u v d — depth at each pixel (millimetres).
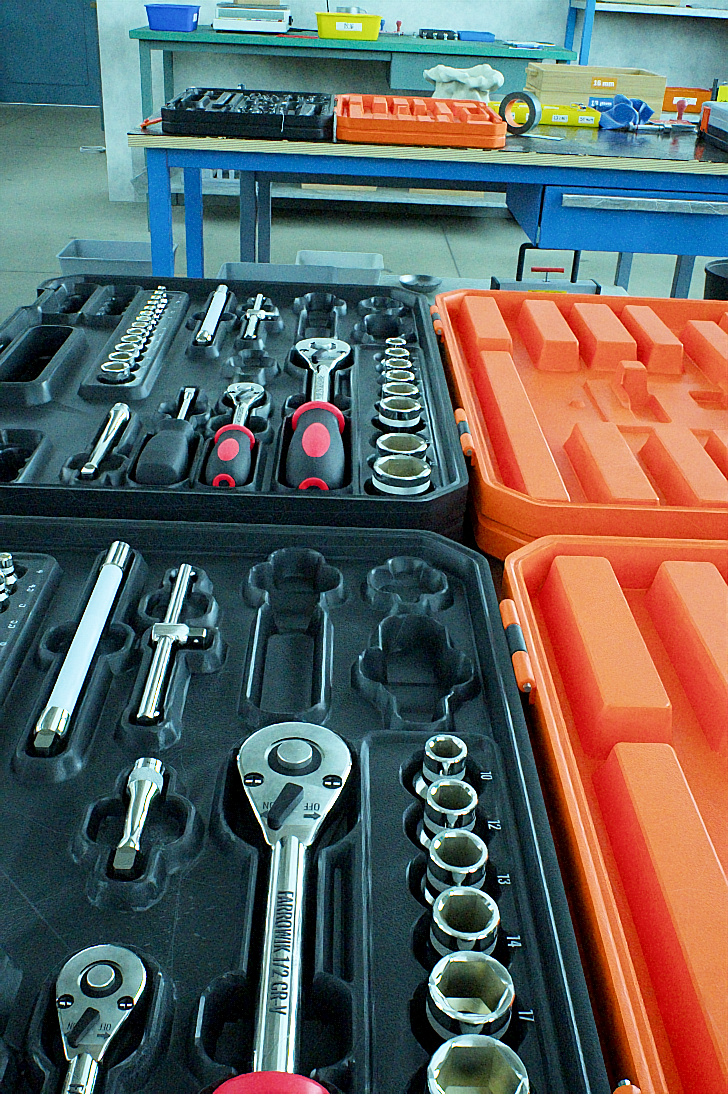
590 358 849
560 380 819
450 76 3039
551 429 729
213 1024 300
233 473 586
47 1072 272
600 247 2163
